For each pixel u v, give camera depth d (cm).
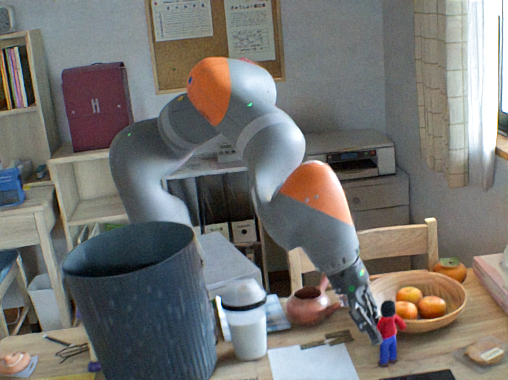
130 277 98.6
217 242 193.6
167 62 270.7
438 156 207.8
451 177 192.7
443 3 177.6
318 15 280.9
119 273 121.6
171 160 161.0
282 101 291.5
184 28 267.1
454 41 177.2
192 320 109.5
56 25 253.6
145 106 276.6
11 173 227.7
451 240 238.9
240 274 170.9
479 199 207.1
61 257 291.6
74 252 111.6
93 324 103.3
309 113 296.8
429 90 202.9
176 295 104.9
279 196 111.9
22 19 248.7
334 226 111.4
